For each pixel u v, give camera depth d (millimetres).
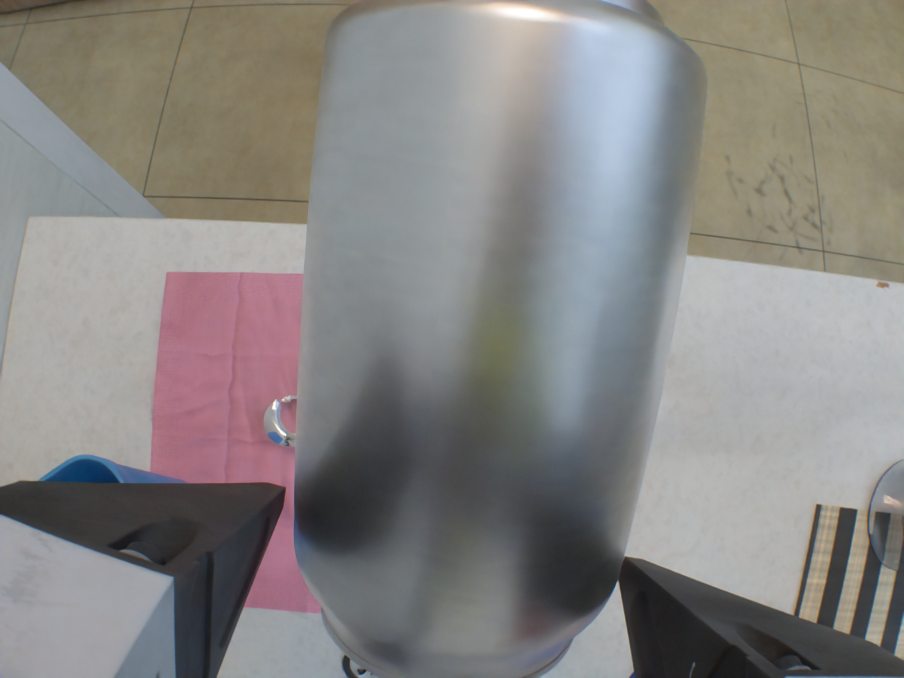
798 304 348
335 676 309
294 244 345
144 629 55
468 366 88
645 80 82
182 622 68
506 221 84
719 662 83
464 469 92
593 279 87
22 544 58
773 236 1201
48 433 324
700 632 90
